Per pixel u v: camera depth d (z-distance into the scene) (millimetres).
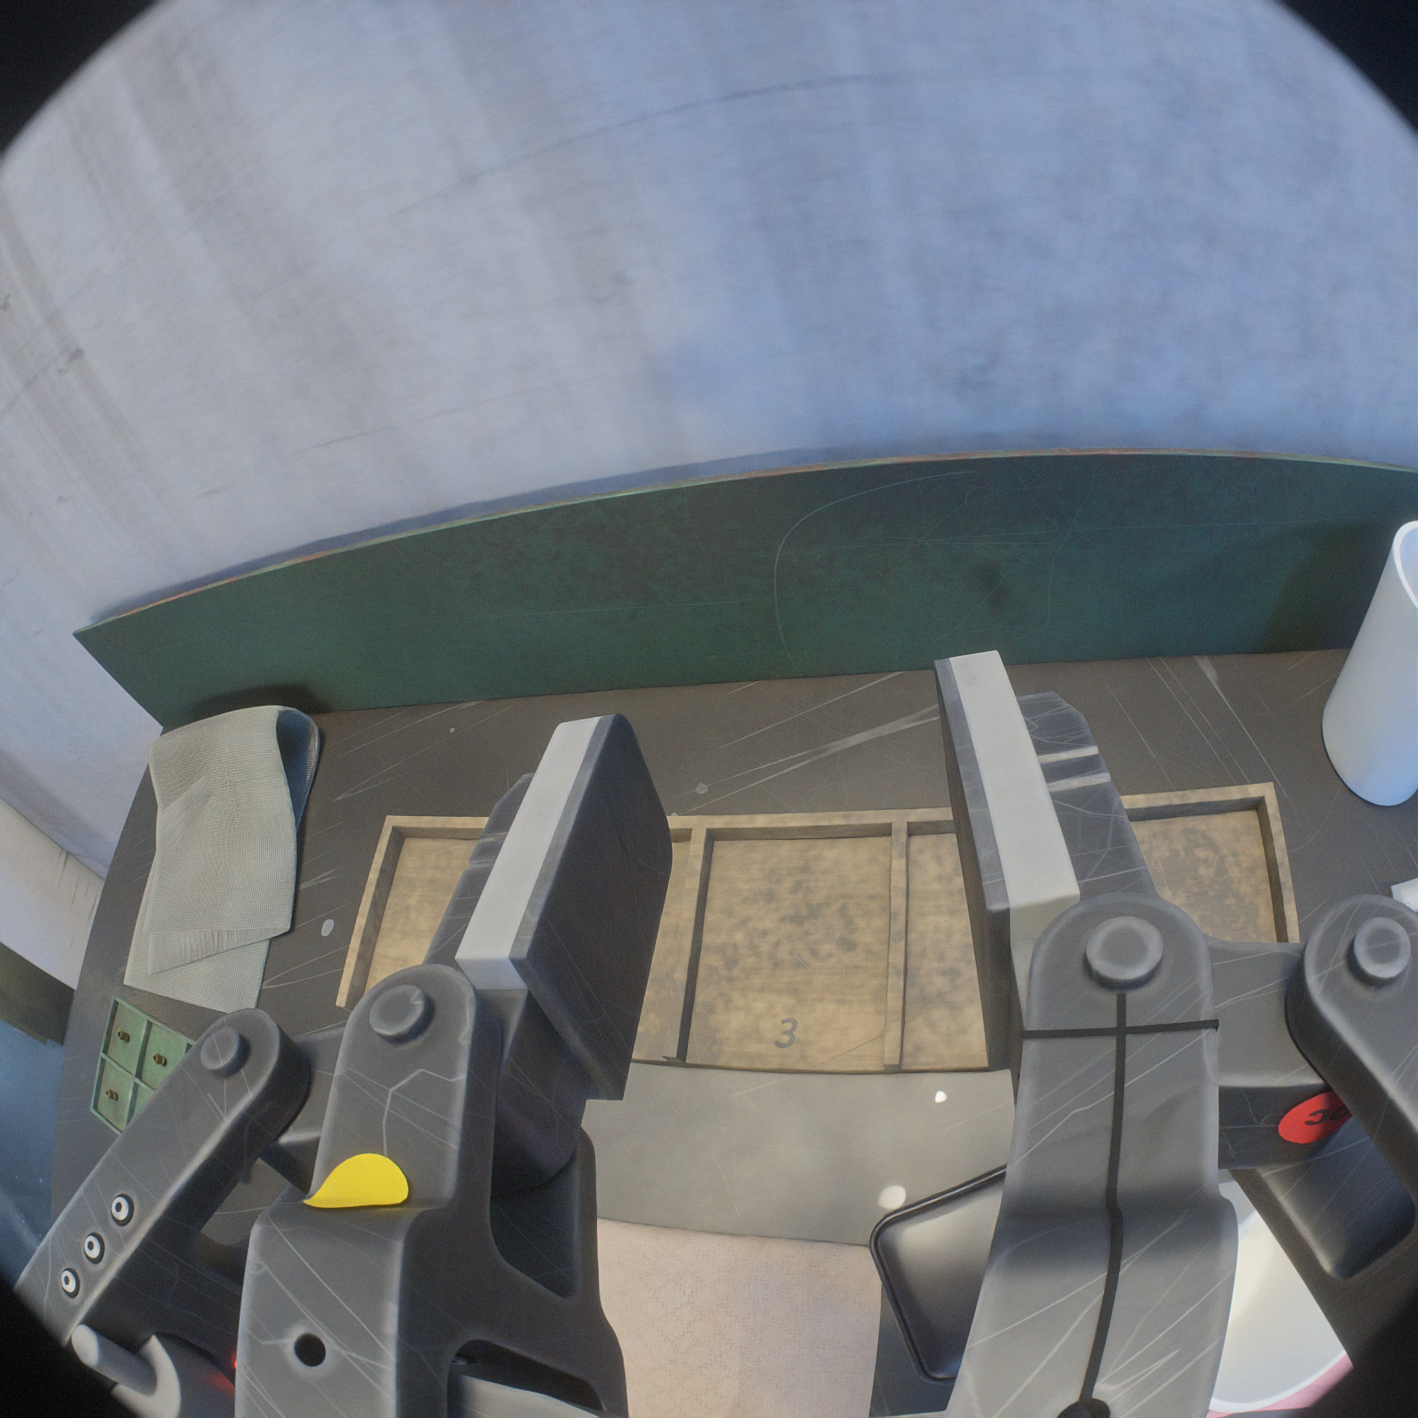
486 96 180
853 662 364
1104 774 64
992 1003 56
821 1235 234
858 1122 257
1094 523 276
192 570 389
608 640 371
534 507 307
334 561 340
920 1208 189
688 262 235
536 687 408
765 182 206
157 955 377
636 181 209
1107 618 317
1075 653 339
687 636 362
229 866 397
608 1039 70
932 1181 236
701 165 203
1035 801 58
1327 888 245
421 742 419
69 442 299
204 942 372
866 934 291
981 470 266
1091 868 56
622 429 299
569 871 69
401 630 380
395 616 371
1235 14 99
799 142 192
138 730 578
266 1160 51
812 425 288
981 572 307
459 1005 54
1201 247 189
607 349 268
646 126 191
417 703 434
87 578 400
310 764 430
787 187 207
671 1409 195
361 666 410
